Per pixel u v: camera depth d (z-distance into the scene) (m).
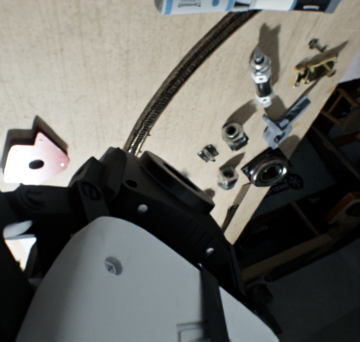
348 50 0.770
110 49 0.492
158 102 0.612
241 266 3.623
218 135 0.808
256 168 0.991
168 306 0.092
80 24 0.444
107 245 0.091
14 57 0.440
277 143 0.917
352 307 3.506
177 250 0.163
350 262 3.808
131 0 0.449
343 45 0.746
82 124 0.583
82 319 0.071
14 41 0.424
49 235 0.124
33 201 0.105
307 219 3.197
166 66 0.564
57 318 0.071
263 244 3.823
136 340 0.076
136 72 0.546
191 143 0.782
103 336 0.071
